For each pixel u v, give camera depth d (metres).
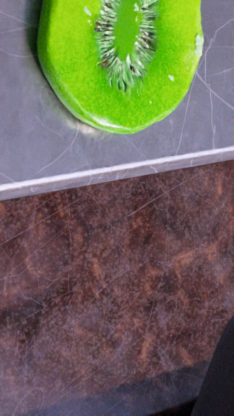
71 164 0.260
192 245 0.884
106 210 0.841
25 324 0.806
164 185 0.869
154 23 0.266
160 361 0.868
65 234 0.823
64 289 0.823
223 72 0.284
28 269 0.807
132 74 0.262
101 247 0.839
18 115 0.253
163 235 0.869
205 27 0.281
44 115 0.257
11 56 0.252
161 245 0.868
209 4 0.281
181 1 0.269
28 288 0.807
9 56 0.252
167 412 0.872
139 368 0.858
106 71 0.259
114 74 0.260
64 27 0.252
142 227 0.859
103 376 0.841
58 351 0.820
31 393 0.809
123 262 0.850
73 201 0.826
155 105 0.265
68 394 0.825
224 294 0.901
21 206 0.804
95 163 0.264
